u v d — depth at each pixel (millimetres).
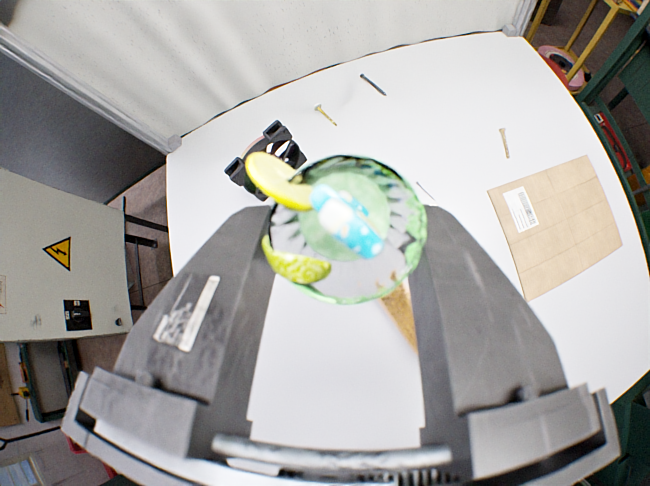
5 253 394
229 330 58
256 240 81
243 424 58
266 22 362
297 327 418
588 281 306
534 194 360
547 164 365
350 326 399
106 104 355
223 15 323
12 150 579
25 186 501
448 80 443
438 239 76
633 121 858
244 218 90
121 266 927
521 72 407
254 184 434
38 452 689
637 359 227
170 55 355
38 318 466
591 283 303
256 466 375
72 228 706
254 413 401
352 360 387
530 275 339
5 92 361
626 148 601
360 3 364
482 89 422
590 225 319
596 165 333
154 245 1467
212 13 309
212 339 56
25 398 800
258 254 81
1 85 326
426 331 67
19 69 344
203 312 62
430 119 436
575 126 357
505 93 409
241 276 70
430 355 61
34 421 829
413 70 465
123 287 903
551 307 321
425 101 445
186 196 531
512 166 383
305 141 484
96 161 990
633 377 221
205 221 503
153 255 1469
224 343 55
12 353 924
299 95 514
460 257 70
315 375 394
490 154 397
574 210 333
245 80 483
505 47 427
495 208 375
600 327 280
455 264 68
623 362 241
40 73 202
